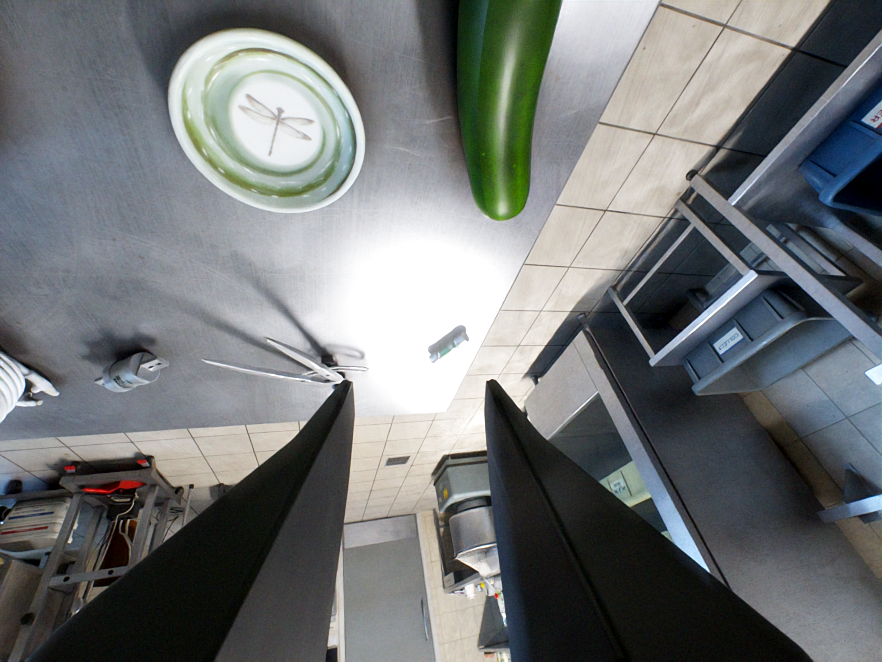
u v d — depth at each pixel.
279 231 0.278
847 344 1.490
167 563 0.051
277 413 0.480
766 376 1.619
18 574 1.926
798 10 1.059
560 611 0.057
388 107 0.226
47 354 0.329
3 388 0.303
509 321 1.956
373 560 4.368
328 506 0.082
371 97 0.220
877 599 1.323
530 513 0.069
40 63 0.182
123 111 0.203
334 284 0.328
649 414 1.621
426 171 0.263
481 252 0.331
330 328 0.372
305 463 0.071
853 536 1.470
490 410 0.100
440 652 3.981
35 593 1.956
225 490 3.024
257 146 0.222
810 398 1.602
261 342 0.369
